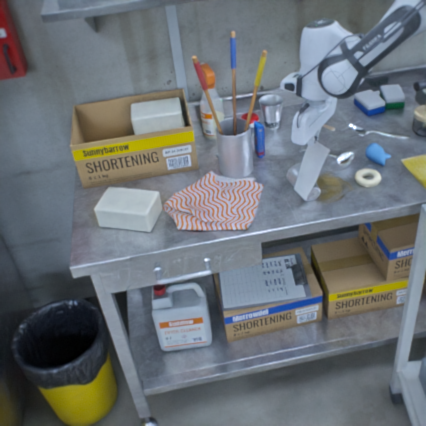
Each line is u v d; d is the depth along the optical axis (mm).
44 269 2313
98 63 1819
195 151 1728
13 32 1662
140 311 2202
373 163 1731
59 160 2012
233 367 1979
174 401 2176
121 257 1494
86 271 1496
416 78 2059
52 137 1950
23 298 2260
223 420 2102
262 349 2028
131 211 1530
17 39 1696
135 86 1893
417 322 2070
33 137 1936
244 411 2124
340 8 1861
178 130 1671
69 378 1880
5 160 1970
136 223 1547
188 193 1647
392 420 2055
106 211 1545
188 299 1951
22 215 2127
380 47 1172
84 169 1692
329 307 2061
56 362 2179
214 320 2143
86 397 2008
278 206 1607
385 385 2165
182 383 1952
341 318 2108
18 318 2155
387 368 2221
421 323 2065
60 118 1912
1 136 1911
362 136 1847
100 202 1570
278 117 1893
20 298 2222
